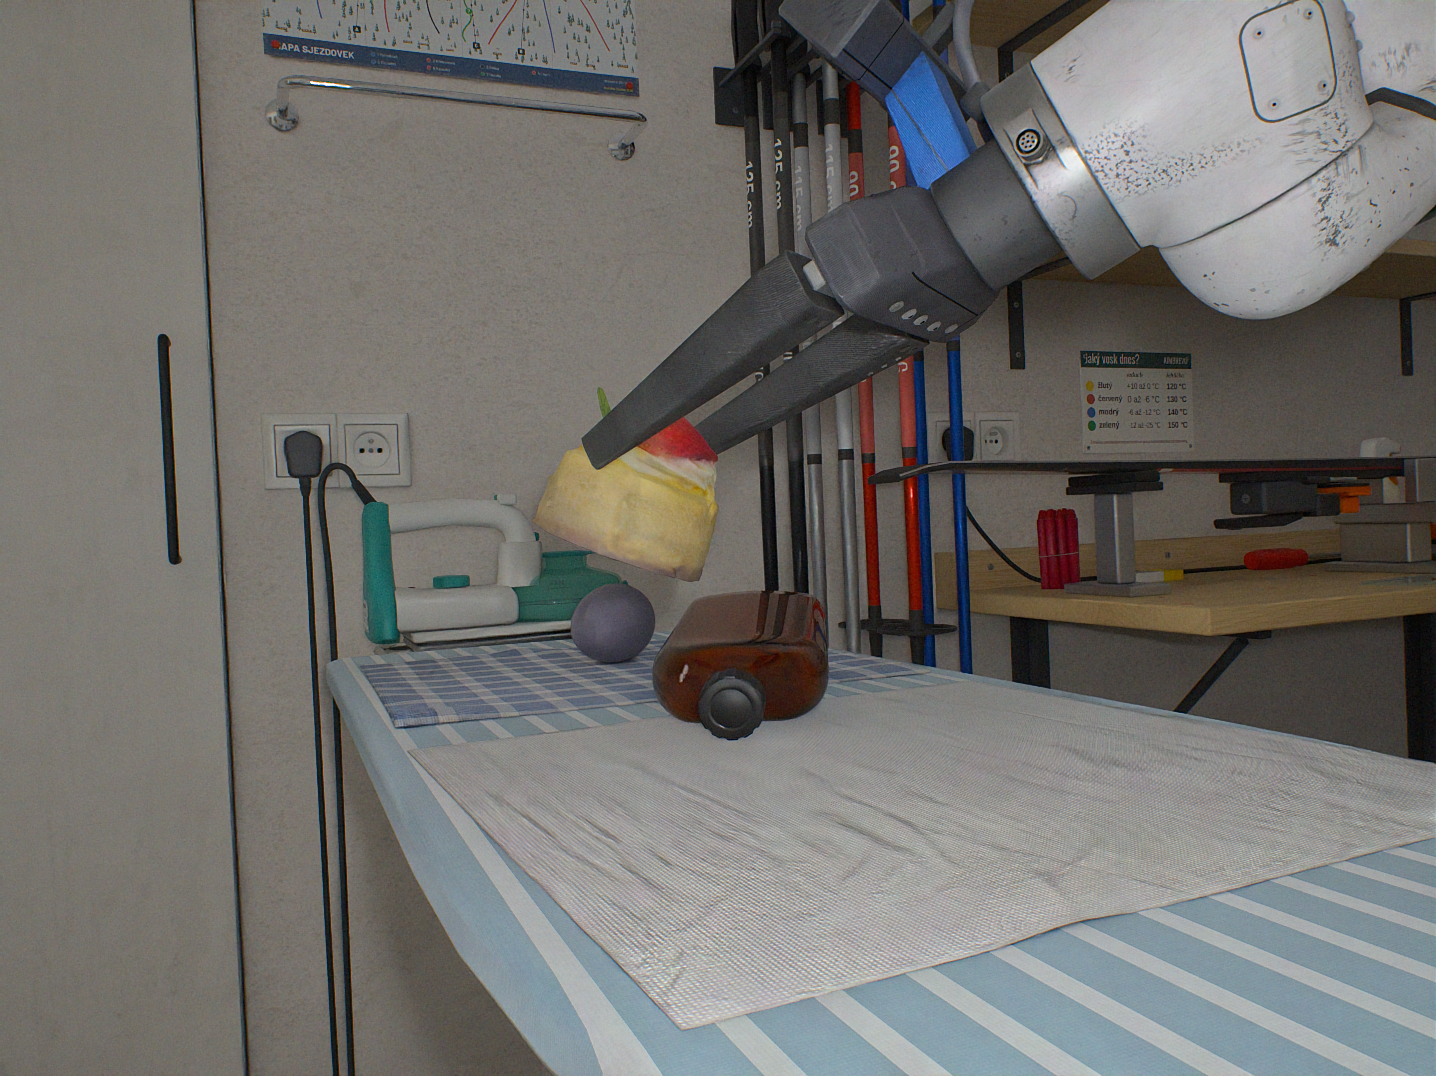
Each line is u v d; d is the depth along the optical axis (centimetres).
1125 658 161.8
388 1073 121.8
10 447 106.6
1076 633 158.4
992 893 29.9
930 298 40.5
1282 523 136.0
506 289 127.2
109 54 110.0
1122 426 161.3
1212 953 25.5
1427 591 117.8
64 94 108.5
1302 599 111.3
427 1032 123.4
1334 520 150.5
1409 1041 21.0
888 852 34.0
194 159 112.9
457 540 124.9
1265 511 133.7
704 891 31.1
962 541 134.4
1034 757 46.2
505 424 127.1
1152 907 28.3
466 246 125.4
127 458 110.5
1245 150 34.6
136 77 110.9
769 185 140.0
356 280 120.9
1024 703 59.0
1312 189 34.6
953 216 39.3
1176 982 24.0
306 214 118.9
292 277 118.4
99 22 109.7
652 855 34.8
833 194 127.8
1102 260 38.5
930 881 31.2
